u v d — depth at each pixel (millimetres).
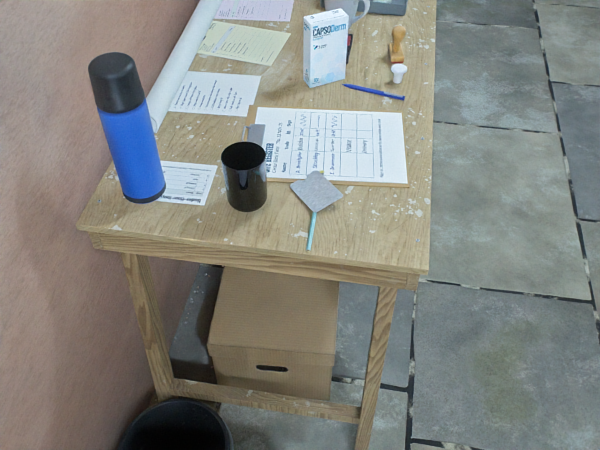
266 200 1063
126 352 1433
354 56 1383
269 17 1502
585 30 3016
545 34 2988
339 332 1807
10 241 912
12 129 883
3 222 888
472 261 1995
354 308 1866
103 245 1070
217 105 1252
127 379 1460
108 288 1286
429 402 1654
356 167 1116
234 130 1197
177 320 1808
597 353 1759
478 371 1719
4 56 844
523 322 1833
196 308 1865
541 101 2606
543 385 1690
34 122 936
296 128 1194
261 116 1219
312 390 1618
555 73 2754
